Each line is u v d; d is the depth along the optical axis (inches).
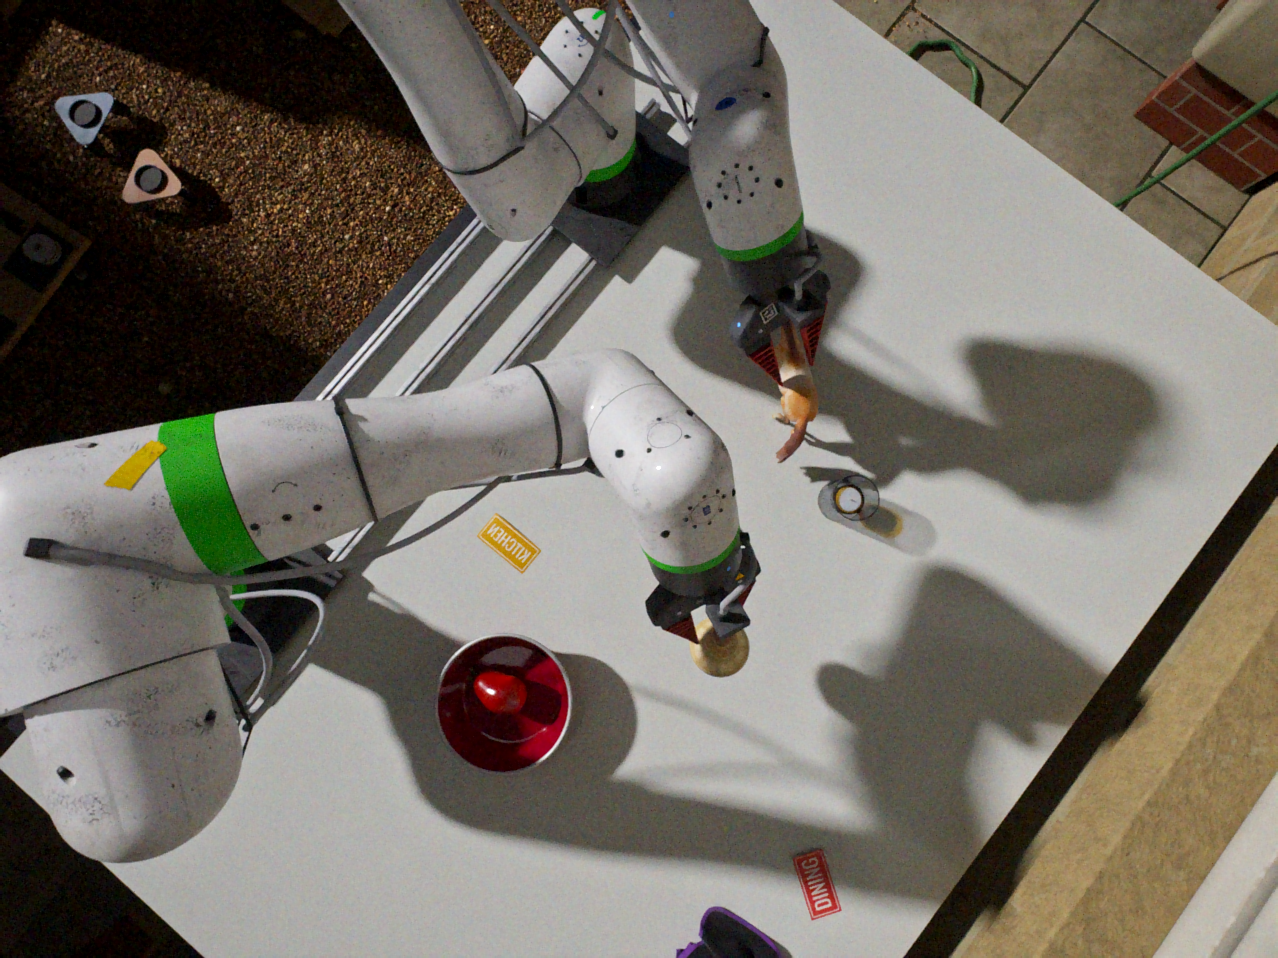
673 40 22.79
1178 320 38.19
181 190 67.90
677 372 37.96
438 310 38.36
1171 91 66.14
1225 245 67.24
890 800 35.56
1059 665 36.25
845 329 38.19
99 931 62.70
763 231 23.74
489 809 35.56
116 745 14.12
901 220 38.84
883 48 39.94
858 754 35.80
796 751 35.82
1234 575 36.08
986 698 36.08
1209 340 38.07
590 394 20.77
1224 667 32.76
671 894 35.10
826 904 35.02
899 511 37.12
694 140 22.16
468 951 34.84
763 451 37.48
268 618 35.55
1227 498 37.15
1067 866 32.75
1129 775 33.23
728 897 35.08
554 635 36.48
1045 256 38.60
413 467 18.54
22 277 63.88
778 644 36.40
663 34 22.77
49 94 71.31
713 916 34.89
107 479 14.87
